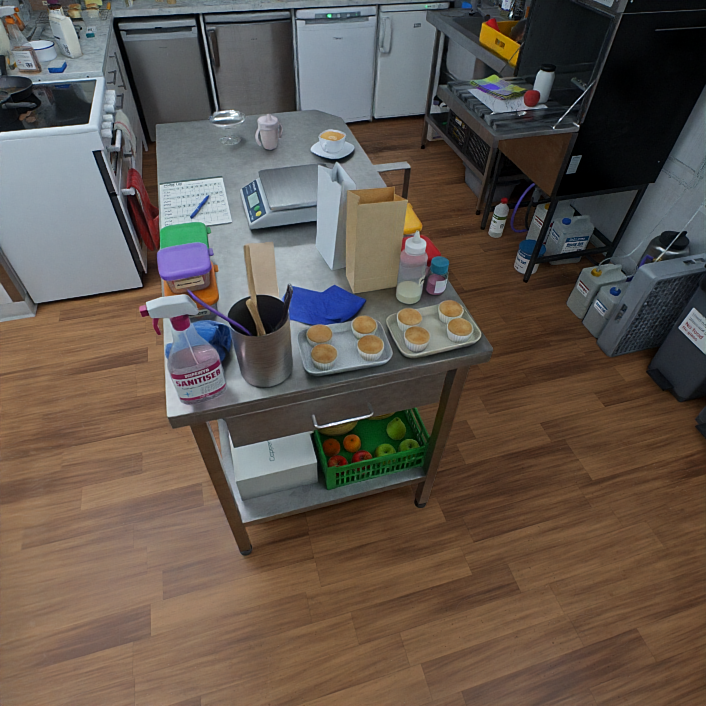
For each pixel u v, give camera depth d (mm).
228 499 1391
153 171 3531
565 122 2105
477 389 2229
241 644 1522
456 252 2936
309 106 3889
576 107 2387
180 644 1518
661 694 1454
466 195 3389
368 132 4044
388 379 1132
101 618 1563
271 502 1578
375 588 1642
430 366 1142
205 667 1479
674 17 1849
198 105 3663
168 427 2057
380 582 1655
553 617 1592
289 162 1775
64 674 1458
